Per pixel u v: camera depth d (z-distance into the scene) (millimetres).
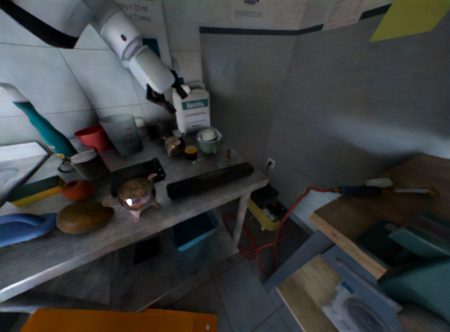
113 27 313
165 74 409
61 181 445
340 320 667
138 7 443
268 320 796
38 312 298
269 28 740
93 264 877
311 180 995
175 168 506
